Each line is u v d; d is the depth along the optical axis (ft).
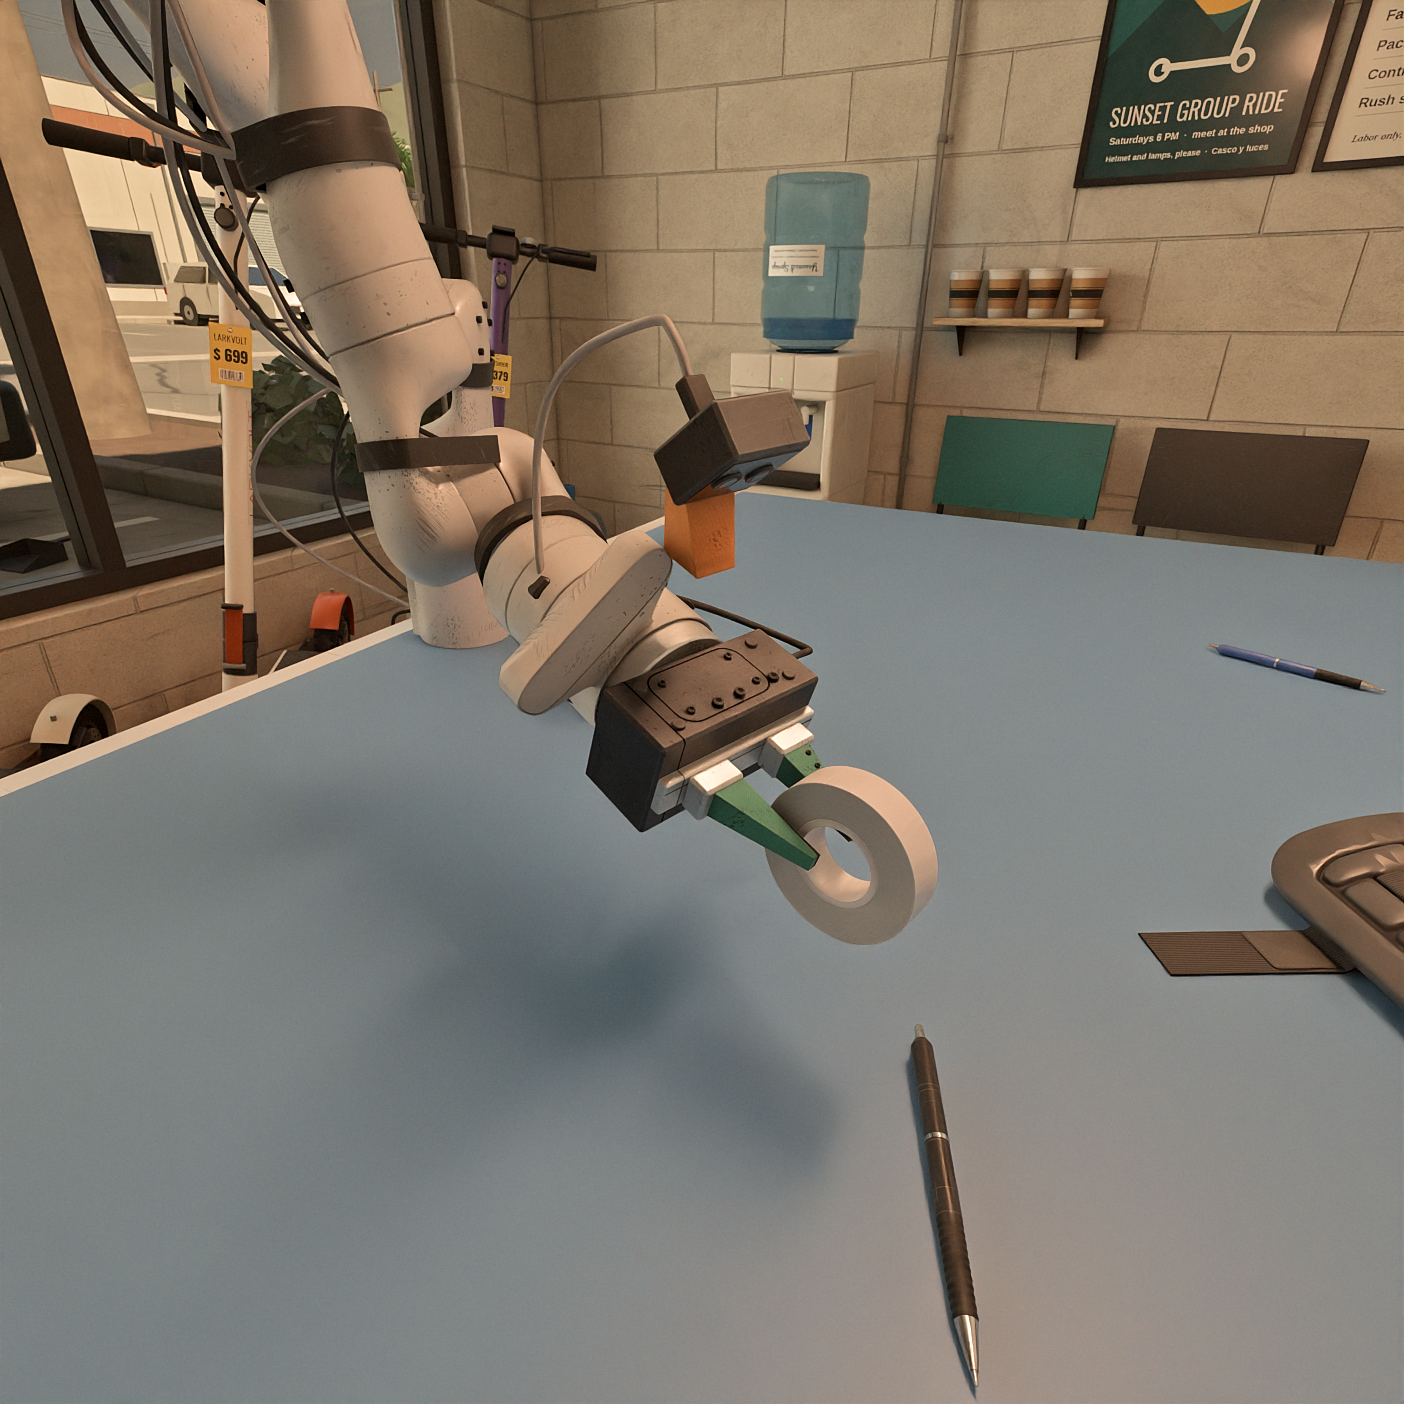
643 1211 1.104
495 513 1.530
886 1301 1.014
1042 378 7.679
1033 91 6.998
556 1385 0.936
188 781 2.045
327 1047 1.336
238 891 1.676
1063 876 1.744
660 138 8.564
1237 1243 1.087
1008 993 1.451
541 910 1.628
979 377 7.922
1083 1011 1.419
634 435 9.927
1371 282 6.451
